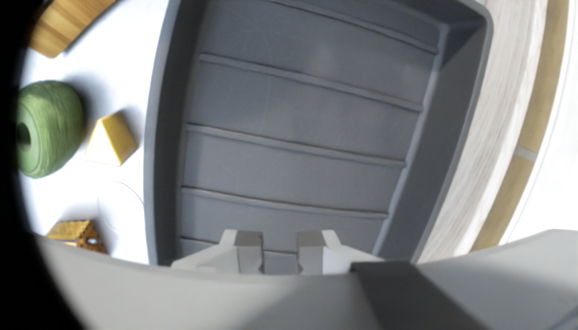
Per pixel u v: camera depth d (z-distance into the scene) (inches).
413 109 10.13
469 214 9.11
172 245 8.60
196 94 8.09
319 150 9.55
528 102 9.10
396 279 1.99
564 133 7.64
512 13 8.60
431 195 9.56
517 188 8.86
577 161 6.94
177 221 8.80
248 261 3.40
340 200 10.40
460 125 8.88
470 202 9.23
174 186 8.35
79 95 6.81
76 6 5.10
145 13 6.98
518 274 2.00
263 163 9.26
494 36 9.48
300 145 9.33
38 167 4.60
